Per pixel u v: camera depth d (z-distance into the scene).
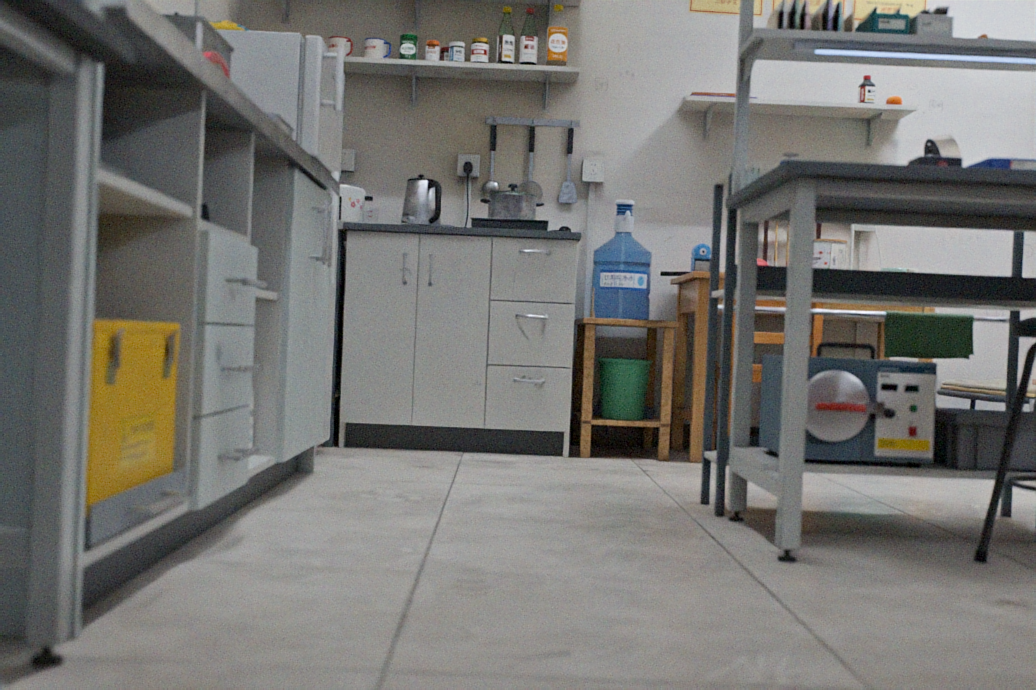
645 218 4.566
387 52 4.555
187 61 1.730
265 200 2.711
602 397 4.140
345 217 4.253
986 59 2.570
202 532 2.253
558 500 2.938
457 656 1.467
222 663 1.392
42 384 1.343
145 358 1.740
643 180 4.565
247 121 2.234
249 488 2.661
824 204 2.616
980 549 2.302
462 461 3.757
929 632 1.702
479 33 4.557
